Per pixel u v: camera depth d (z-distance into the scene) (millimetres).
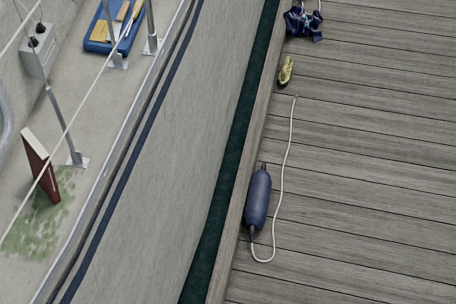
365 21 4444
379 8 4511
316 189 3725
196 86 3121
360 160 3824
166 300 3253
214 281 3352
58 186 2348
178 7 2836
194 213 3451
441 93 4078
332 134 3934
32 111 2543
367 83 4144
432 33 4360
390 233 3557
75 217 2276
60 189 2341
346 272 3439
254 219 3517
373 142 3892
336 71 4208
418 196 3678
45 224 2265
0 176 2381
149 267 2931
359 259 3478
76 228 2211
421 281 3400
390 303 3341
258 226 3529
